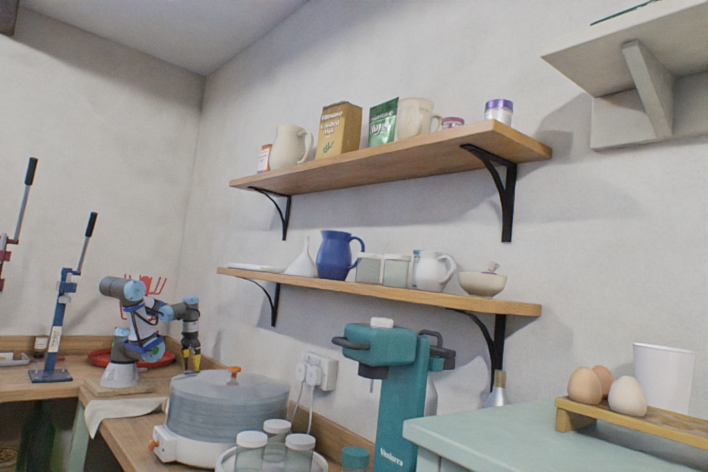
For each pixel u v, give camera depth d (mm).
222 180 2271
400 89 1336
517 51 1044
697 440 491
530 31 1025
